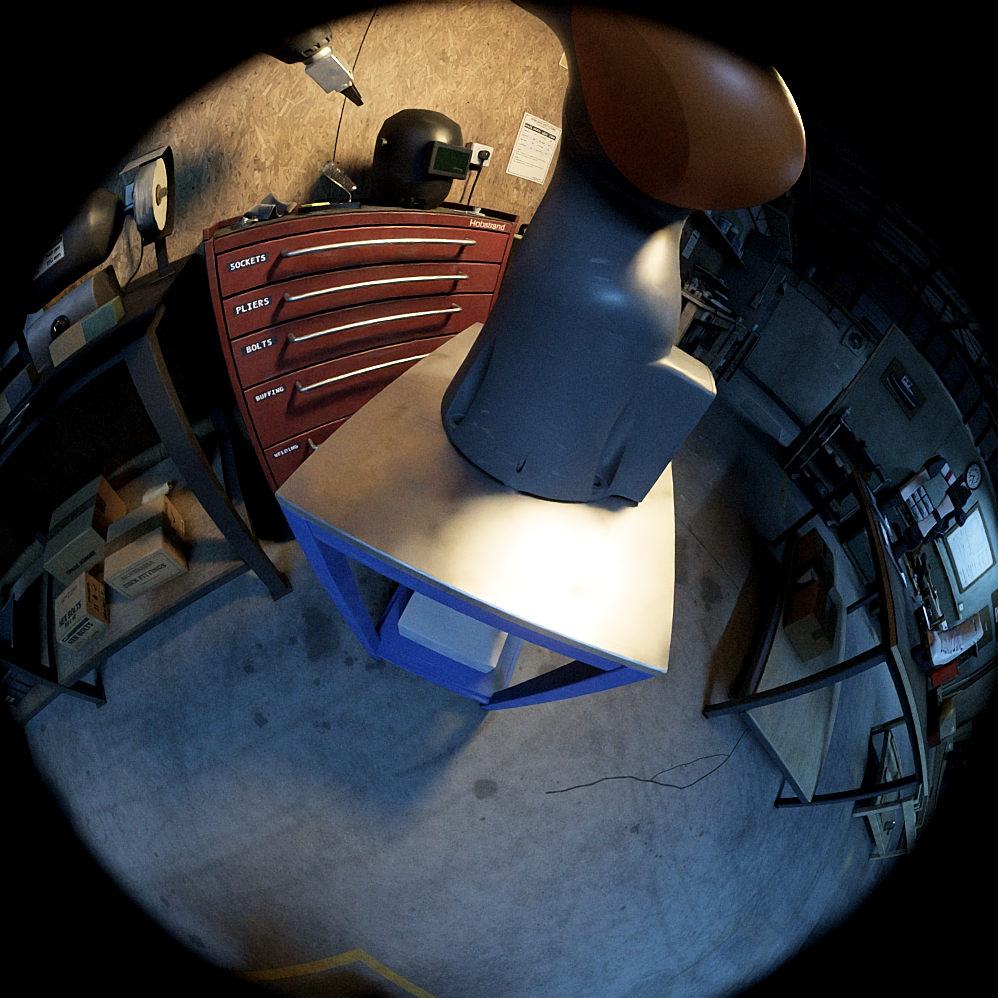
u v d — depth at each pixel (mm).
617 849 611
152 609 476
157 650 584
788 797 707
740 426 2626
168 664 582
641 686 961
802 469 2323
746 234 1813
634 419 267
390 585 970
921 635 370
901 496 639
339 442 285
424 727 759
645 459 299
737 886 453
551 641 255
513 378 250
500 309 237
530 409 256
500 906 461
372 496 261
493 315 250
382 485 269
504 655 789
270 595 835
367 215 363
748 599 1314
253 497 995
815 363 3326
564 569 266
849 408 1743
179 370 583
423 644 738
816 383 3480
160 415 285
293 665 748
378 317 566
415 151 351
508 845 597
